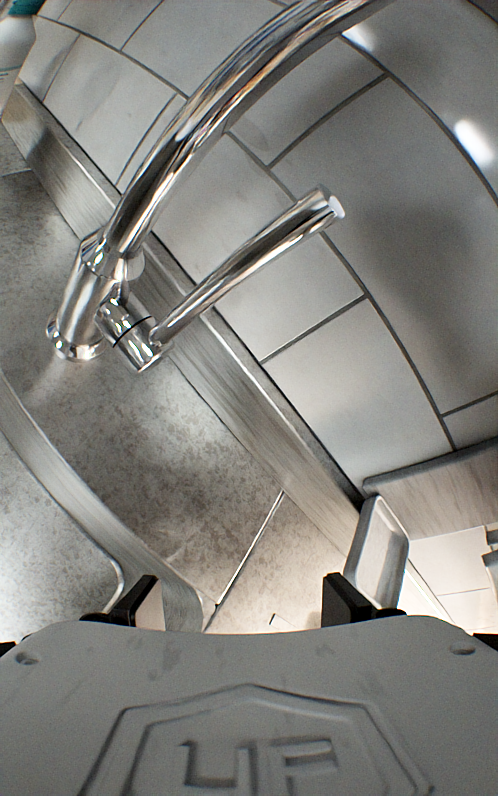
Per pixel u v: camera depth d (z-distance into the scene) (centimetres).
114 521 17.7
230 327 23.2
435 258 13.9
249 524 24.2
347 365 20.2
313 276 17.8
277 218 8.9
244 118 13.4
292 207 8.4
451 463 18.9
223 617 18.9
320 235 16.2
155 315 23.3
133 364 16.1
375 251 15.3
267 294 19.9
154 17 8.6
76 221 21.3
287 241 9.2
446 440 19.4
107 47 10.9
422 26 5.2
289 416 23.6
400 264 15.0
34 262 18.7
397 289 15.9
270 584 22.9
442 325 15.7
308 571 26.3
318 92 10.9
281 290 19.3
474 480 18.5
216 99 7.3
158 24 9.1
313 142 13.0
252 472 26.8
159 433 22.0
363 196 13.8
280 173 14.9
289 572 24.8
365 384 20.3
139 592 9.1
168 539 19.1
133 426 20.8
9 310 16.3
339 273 17.0
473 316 14.4
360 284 16.9
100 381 20.1
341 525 27.5
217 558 20.9
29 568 23.8
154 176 10.0
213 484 23.5
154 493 19.9
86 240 13.1
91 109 15.5
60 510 29.5
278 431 24.2
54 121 16.7
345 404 21.9
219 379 23.9
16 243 17.7
